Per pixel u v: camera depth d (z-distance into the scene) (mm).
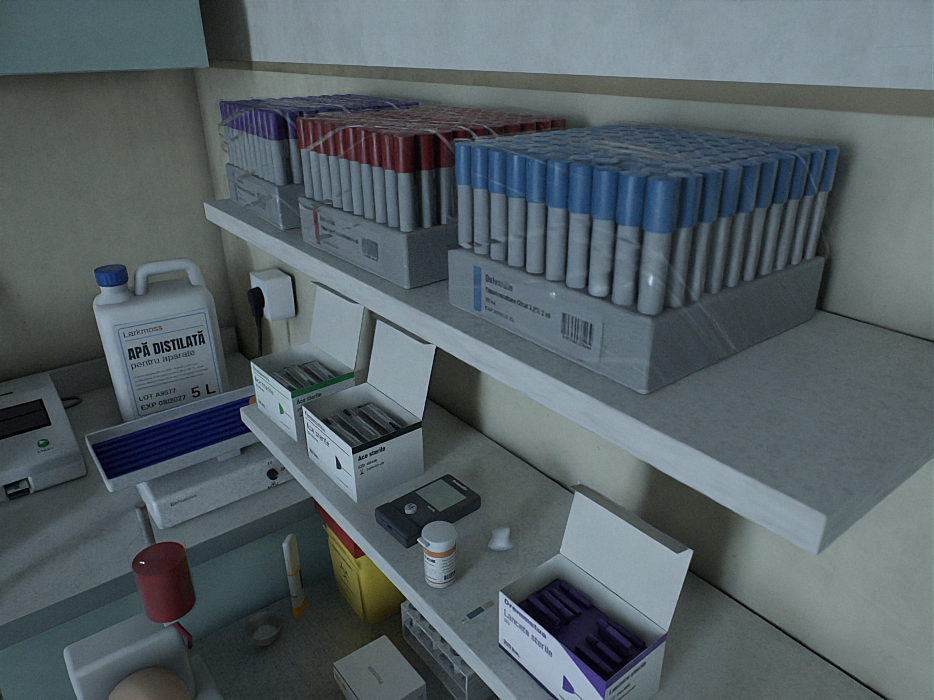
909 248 402
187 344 1202
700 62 475
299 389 790
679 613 566
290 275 1193
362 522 677
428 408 884
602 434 346
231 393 1135
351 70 847
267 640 951
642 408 335
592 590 528
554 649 475
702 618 560
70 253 1281
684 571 463
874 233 415
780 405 336
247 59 1093
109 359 1159
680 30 481
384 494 718
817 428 316
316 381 864
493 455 783
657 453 319
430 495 685
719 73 466
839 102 411
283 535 1078
